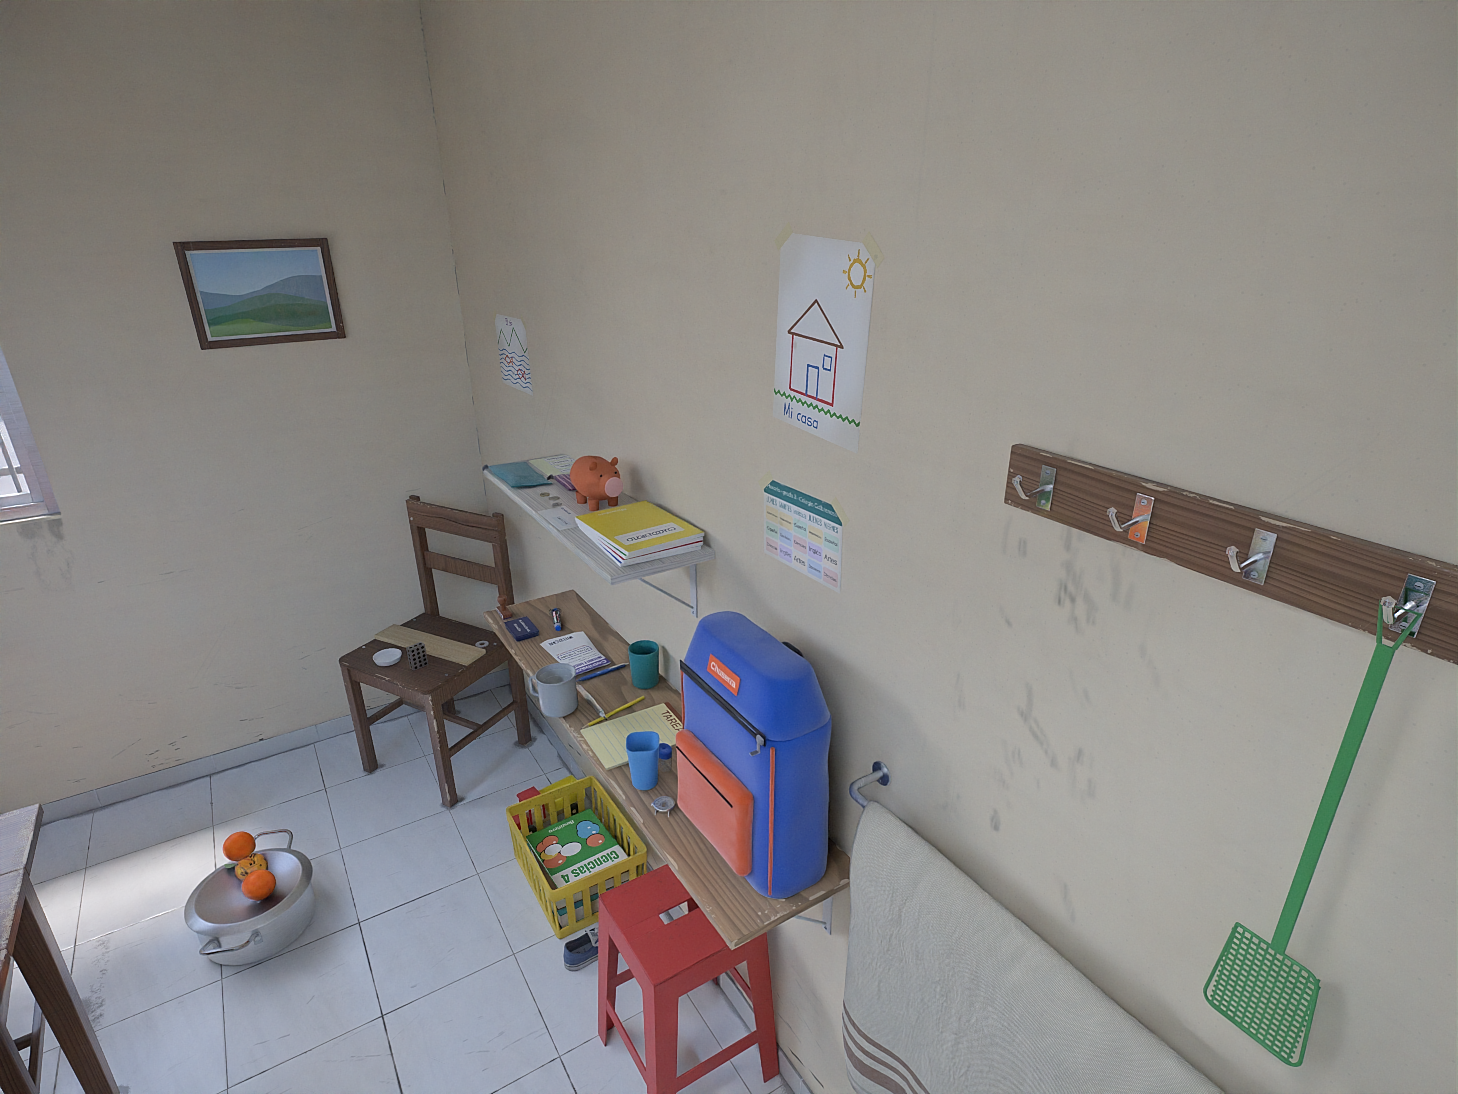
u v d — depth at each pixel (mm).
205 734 2798
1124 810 901
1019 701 998
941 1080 1128
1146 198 737
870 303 1068
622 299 1696
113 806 2697
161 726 2716
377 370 2700
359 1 2348
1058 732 957
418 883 2377
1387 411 618
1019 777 1026
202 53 2206
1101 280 790
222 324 2425
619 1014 1988
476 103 2196
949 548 1043
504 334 2426
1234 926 774
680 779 1439
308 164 2413
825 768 1276
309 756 2929
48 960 1615
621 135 1546
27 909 1562
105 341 2301
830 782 1411
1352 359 630
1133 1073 850
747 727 1238
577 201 1781
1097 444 832
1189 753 819
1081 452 849
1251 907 799
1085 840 958
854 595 1236
